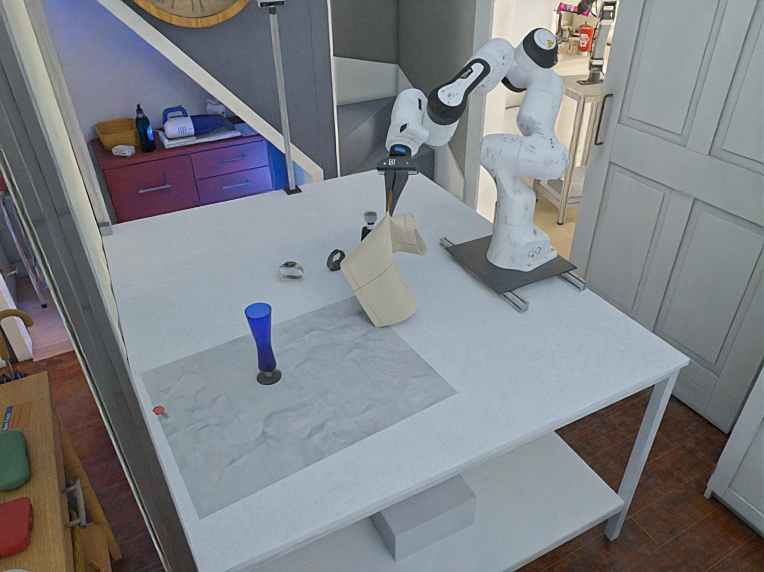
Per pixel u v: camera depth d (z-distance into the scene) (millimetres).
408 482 1162
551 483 1834
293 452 1227
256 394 1372
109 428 766
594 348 1500
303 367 1450
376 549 1654
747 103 1855
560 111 3935
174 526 901
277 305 1673
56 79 1771
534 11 3352
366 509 1124
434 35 3347
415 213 2152
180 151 2959
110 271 1837
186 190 3080
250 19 2463
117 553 1862
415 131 1475
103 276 1548
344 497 1134
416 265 1848
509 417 1304
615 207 2453
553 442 1972
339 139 3191
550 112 1628
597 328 1569
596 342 1520
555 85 1660
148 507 856
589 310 1637
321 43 2663
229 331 1575
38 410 1368
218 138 3060
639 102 2206
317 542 1674
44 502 1157
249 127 3228
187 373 1436
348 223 2092
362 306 1664
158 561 1870
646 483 2099
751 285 2022
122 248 1958
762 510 1842
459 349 1502
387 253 1491
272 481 1167
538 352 1489
